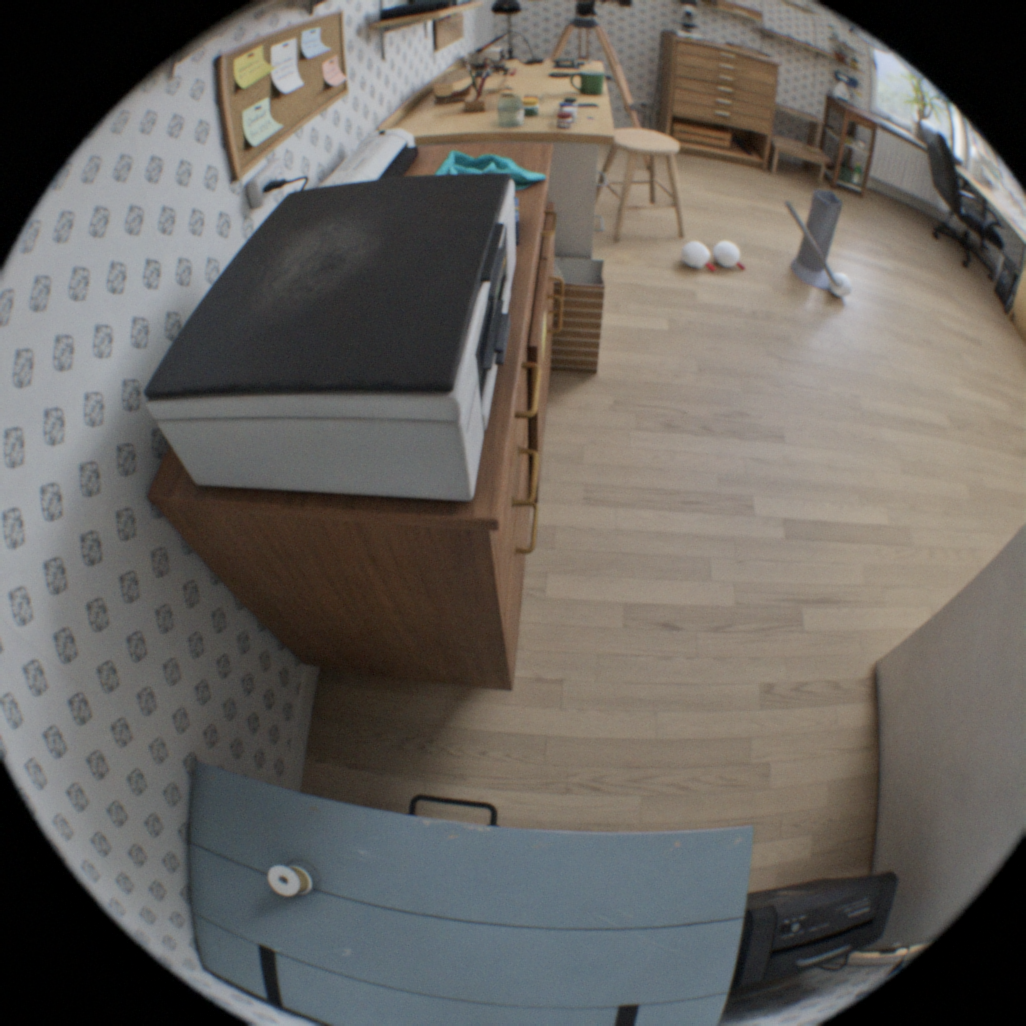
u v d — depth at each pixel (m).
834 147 2.807
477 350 0.545
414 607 0.811
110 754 0.501
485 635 0.879
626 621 1.357
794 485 1.563
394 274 0.546
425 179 0.678
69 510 0.470
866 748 1.147
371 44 0.988
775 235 2.343
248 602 0.880
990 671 0.741
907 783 0.946
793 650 1.303
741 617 1.355
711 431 1.664
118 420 0.559
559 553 1.455
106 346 0.504
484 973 0.554
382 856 0.653
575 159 1.302
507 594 0.893
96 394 0.502
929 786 0.847
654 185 2.282
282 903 0.592
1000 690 0.688
